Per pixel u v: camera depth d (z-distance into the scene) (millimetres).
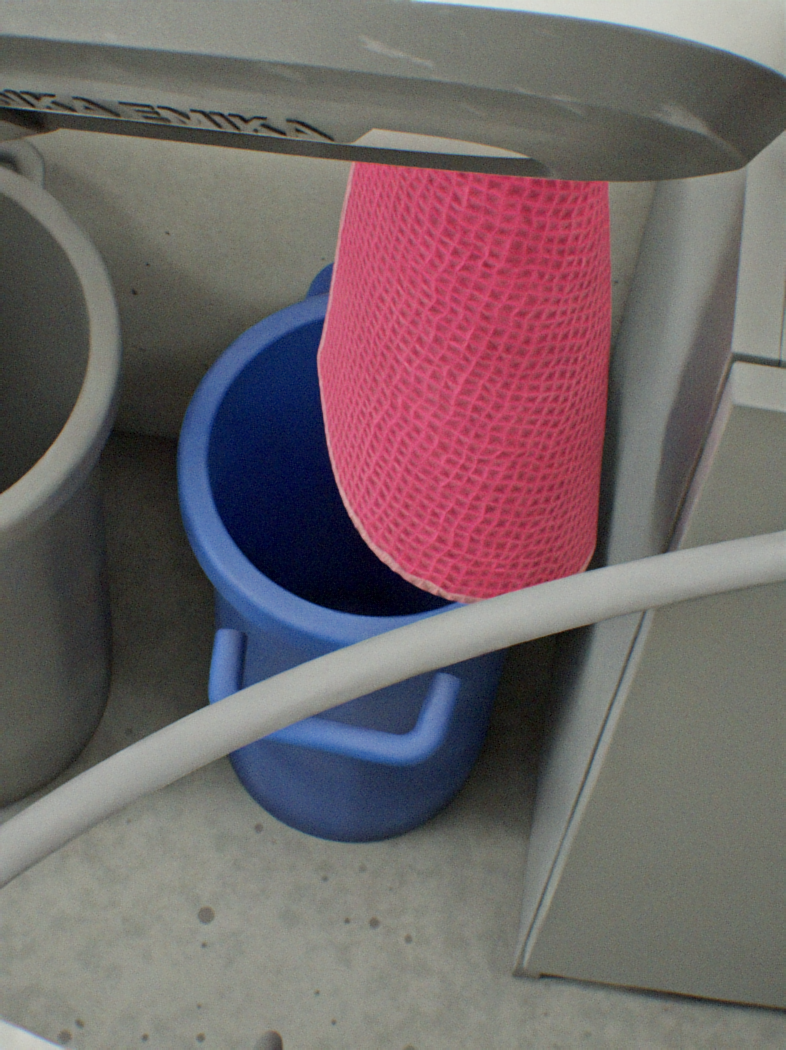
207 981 1572
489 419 878
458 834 1627
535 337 849
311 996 1571
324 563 1630
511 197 796
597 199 821
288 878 1607
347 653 279
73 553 1384
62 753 1594
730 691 1084
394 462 913
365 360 902
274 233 1494
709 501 932
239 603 1294
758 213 900
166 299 1581
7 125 399
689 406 996
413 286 849
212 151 1426
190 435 1322
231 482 1431
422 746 1293
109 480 1734
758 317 879
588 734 1262
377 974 1580
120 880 1600
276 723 278
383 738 1293
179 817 1622
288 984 1574
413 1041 1561
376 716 1408
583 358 879
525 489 910
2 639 1380
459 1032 1565
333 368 955
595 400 914
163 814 1623
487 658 1410
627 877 1322
